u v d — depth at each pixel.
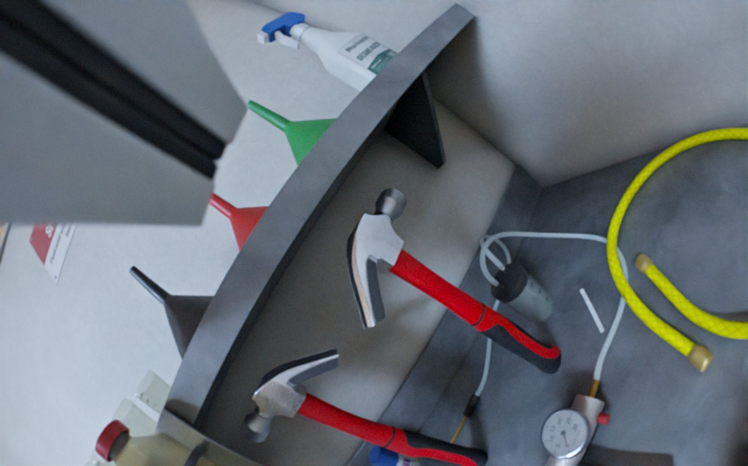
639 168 0.294
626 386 0.183
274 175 0.420
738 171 0.113
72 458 0.210
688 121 0.182
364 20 0.387
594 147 0.366
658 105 0.209
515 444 0.262
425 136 0.420
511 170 0.548
